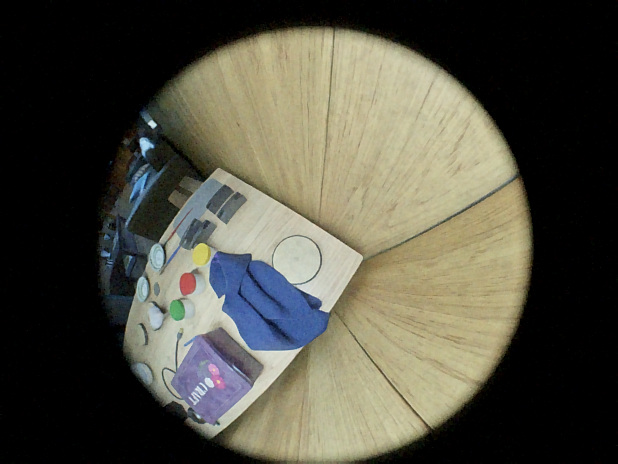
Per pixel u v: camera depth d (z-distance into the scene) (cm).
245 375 17.5
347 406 7.3
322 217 34.2
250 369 19.8
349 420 5.8
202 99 13.9
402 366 6.8
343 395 9.0
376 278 23.6
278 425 10.4
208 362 16.6
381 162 12.3
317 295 28.3
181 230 32.9
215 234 32.5
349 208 23.8
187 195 70.2
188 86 10.5
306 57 5.4
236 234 32.4
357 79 6.0
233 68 7.4
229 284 25.8
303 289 28.7
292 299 27.2
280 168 25.4
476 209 7.3
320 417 8.0
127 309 42.3
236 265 26.0
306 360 25.3
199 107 16.6
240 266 26.4
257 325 23.1
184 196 70.2
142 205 60.1
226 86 10.4
